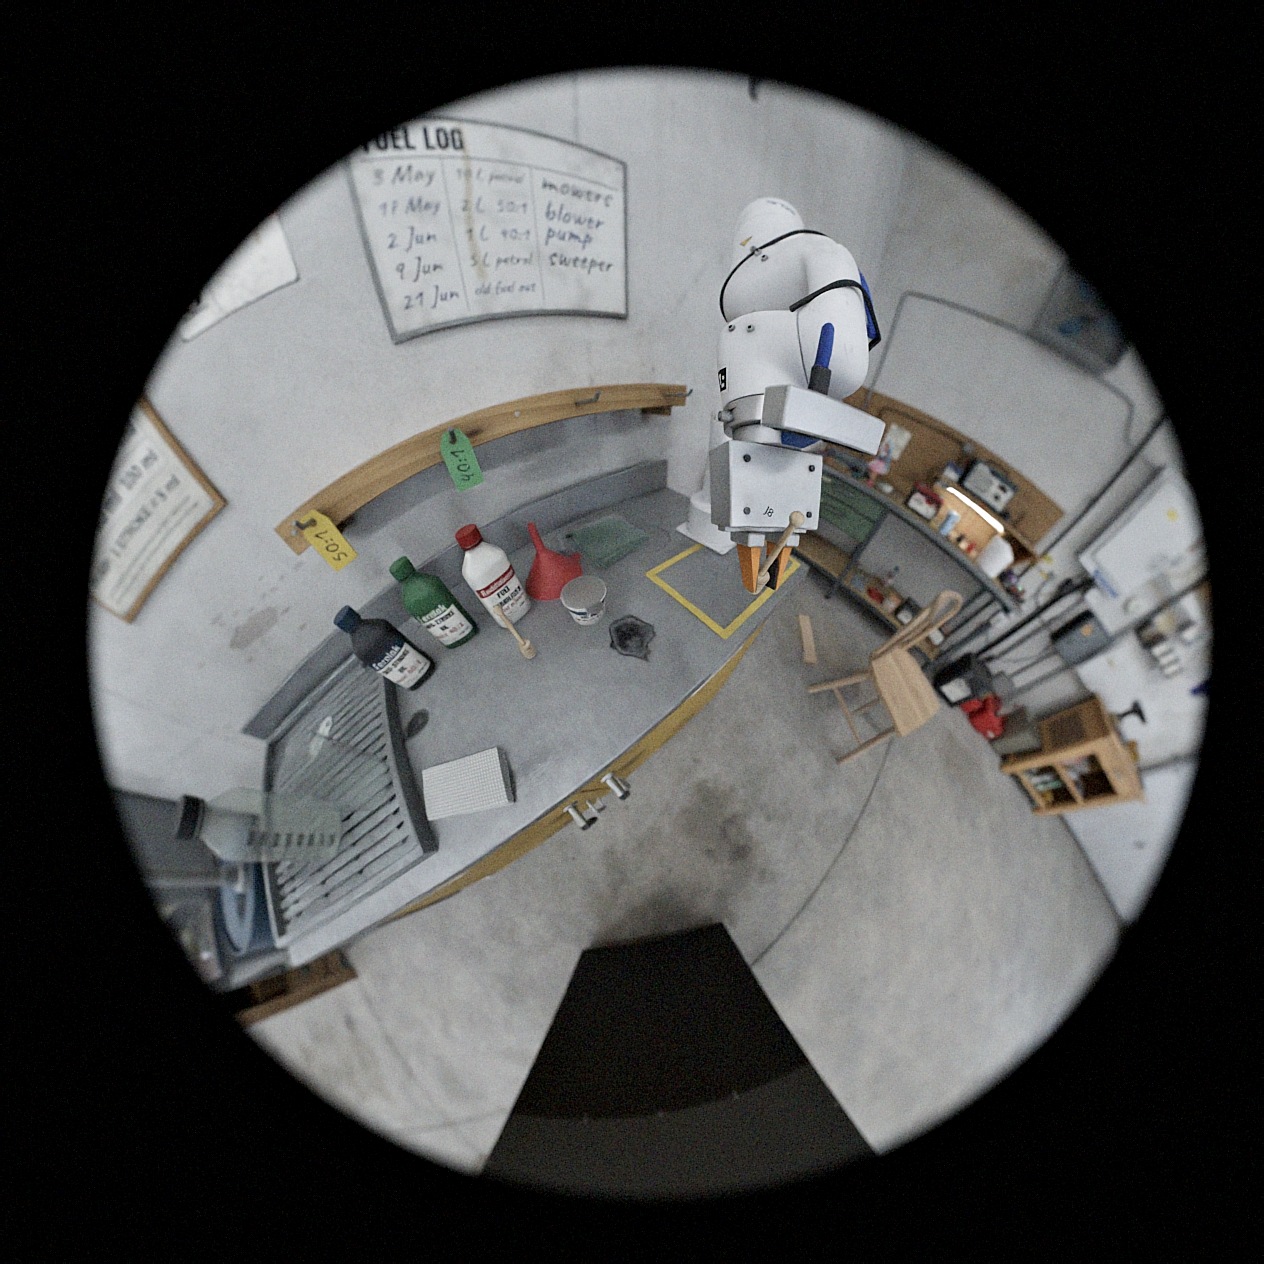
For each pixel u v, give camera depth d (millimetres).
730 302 102
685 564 453
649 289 236
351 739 231
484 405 269
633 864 787
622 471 535
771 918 609
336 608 260
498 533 429
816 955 459
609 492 554
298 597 189
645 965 424
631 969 409
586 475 515
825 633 1468
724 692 1245
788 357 93
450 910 548
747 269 72
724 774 1011
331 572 227
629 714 295
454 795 206
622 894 708
